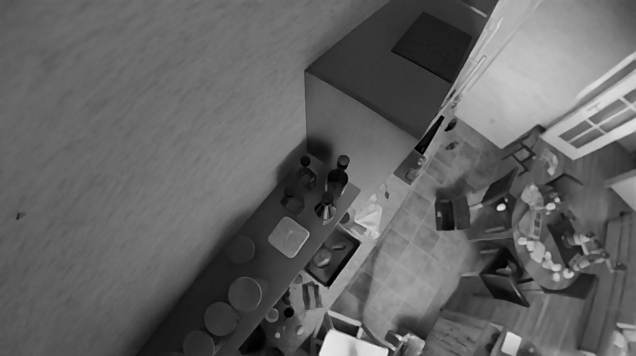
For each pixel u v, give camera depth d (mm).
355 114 592
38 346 284
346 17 569
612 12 1104
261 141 633
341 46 615
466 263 2501
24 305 235
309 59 566
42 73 153
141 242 434
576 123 2551
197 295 813
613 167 2994
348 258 1818
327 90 586
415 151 2010
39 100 162
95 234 315
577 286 1677
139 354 718
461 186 2847
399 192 1876
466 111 3046
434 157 2992
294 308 1568
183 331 762
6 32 110
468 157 3000
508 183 1957
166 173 394
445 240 2604
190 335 577
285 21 403
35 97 157
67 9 141
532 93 2162
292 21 418
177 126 354
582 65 1565
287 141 784
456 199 2614
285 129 713
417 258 2536
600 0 1116
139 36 216
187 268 704
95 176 268
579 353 1990
